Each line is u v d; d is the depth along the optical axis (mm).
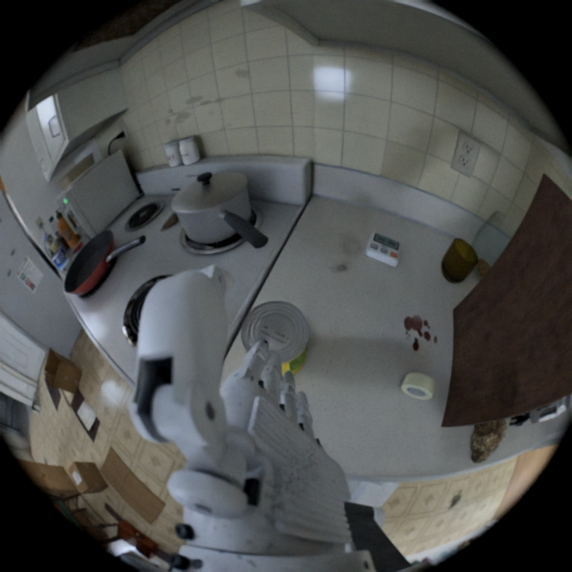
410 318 315
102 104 270
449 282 352
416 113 253
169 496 567
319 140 423
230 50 229
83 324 339
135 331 319
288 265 404
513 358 102
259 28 162
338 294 358
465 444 149
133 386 262
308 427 114
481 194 299
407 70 169
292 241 444
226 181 398
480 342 188
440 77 136
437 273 369
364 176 447
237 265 413
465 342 231
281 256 420
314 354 298
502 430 105
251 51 232
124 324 335
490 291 192
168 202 628
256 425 51
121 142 560
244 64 271
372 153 395
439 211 410
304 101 341
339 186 502
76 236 592
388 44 120
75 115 190
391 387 252
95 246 491
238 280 391
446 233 443
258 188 529
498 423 121
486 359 159
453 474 119
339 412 242
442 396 222
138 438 815
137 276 421
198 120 449
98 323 344
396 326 311
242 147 508
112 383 1041
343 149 419
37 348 926
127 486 512
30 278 628
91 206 483
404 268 383
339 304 346
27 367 669
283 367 216
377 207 503
